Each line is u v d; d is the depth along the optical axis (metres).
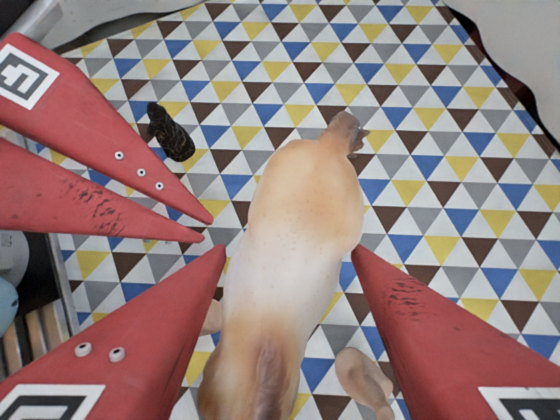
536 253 0.441
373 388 0.326
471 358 0.064
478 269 0.437
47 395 0.056
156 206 0.474
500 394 0.055
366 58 0.538
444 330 0.074
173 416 0.396
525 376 0.059
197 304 0.094
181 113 0.517
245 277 0.117
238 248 0.128
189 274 0.106
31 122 0.109
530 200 0.462
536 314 0.419
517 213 0.457
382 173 0.480
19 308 0.393
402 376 0.075
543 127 1.124
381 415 0.283
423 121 0.502
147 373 0.064
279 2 0.577
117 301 0.437
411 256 0.444
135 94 0.530
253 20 0.567
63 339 0.390
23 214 0.105
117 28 0.646
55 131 0.112
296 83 0.528
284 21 0.565
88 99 0.118
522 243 0.445
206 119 0.513
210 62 0.544
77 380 0.060
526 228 0.451
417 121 0.503
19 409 0.054
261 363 0.102
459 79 0.522
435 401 0.059
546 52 0.461
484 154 0.484
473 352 0.066
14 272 0.390
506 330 0.414
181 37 0.560
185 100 0.524
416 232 0.453
